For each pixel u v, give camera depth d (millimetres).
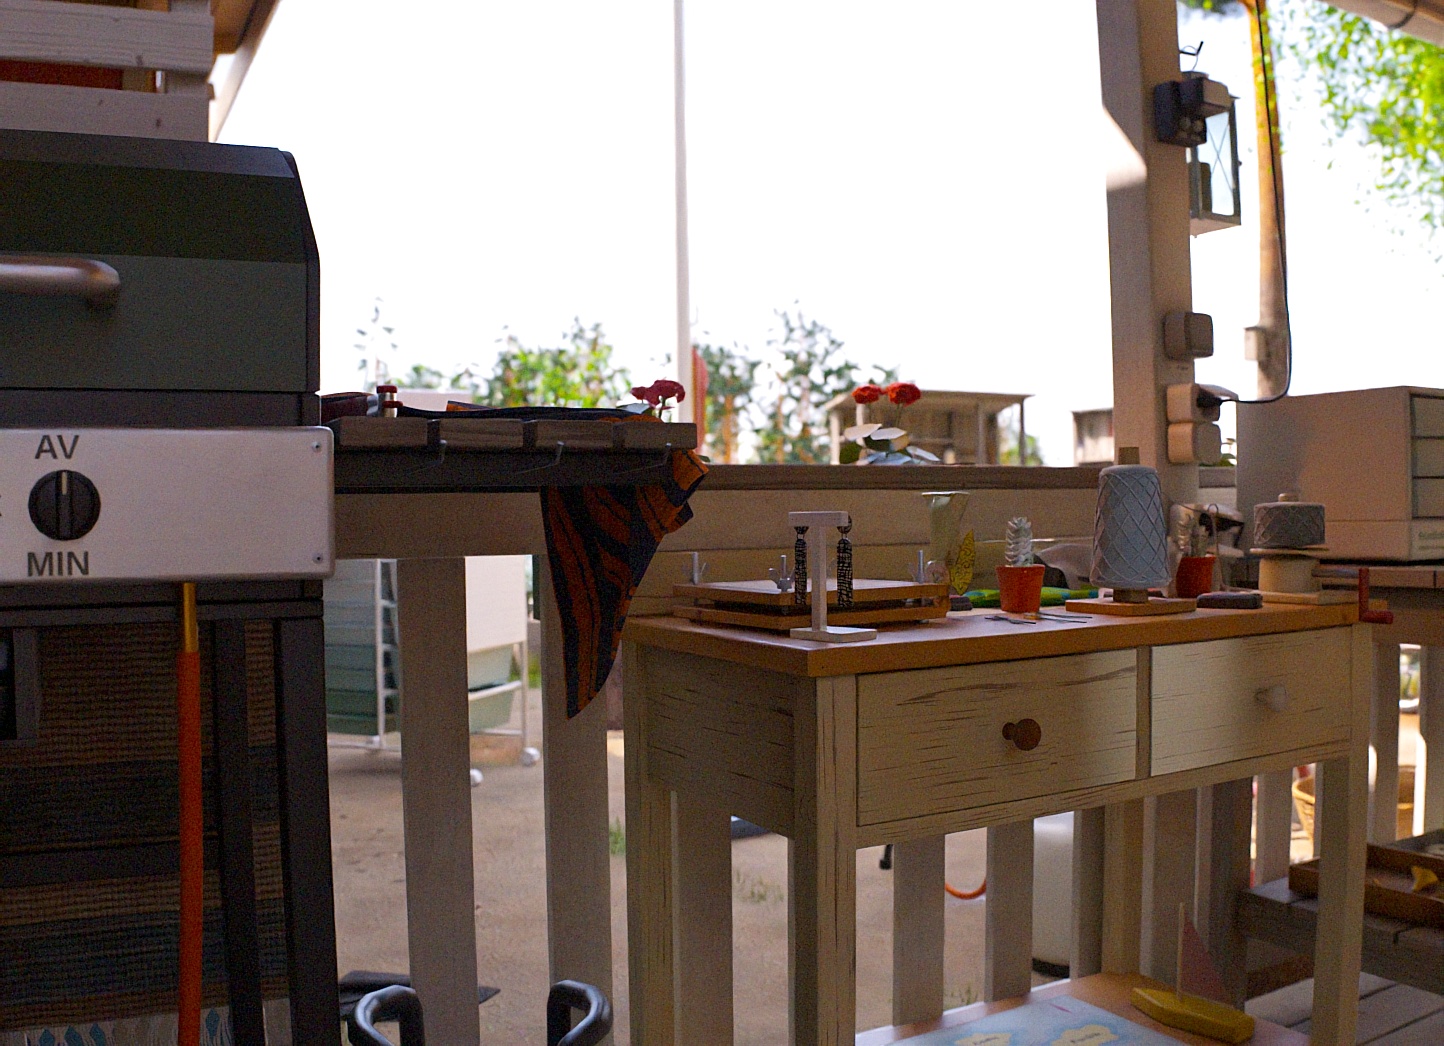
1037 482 1728
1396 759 2132
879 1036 1563
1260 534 1451
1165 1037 1509
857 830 1104
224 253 815
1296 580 1422
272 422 824
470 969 1380
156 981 1208
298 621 831
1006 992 1722
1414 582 1533
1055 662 1204
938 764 1141
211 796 1239
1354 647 1418
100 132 2097
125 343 784
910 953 1647
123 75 3916
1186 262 1836
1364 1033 1869
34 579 717
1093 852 1794
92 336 774
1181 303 1830
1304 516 1416
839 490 1587
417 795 1356
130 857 1151
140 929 1203
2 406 748
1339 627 1405
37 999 1155
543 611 1428
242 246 824
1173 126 1766
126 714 1202
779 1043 1972
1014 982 1729
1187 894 1835
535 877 2943
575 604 1216
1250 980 2255
